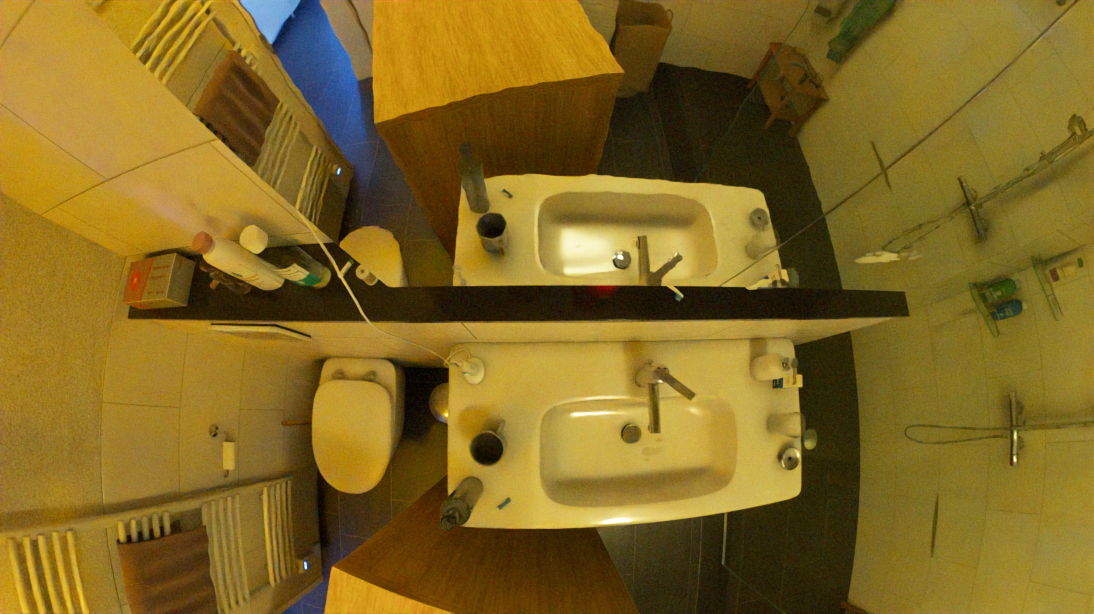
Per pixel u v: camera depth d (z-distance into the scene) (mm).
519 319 641
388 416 1261
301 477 1472
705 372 900
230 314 646
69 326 454
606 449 980
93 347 529
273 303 651
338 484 1189
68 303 451
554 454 965
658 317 641
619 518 811
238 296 656
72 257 458
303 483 1480
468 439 863
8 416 248
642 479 949
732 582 1449
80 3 94
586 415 1001
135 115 255
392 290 656
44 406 356
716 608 1410
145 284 593
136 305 611
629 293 652
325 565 1489
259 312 646
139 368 682
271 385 1332
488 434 861
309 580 1349
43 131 188
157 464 696
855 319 700
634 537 1546
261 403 1254
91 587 331
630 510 816
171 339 815
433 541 879
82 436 457
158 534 586
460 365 712
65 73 144
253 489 1063
